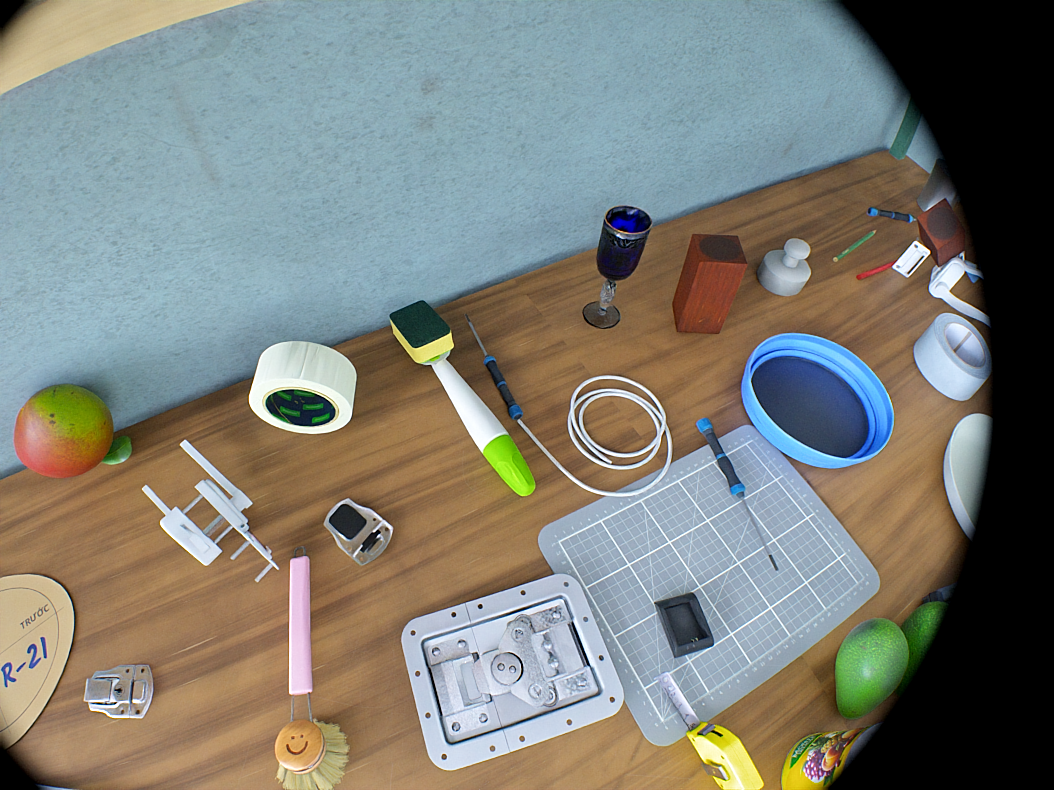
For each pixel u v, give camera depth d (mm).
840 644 402
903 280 659
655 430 551
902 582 423
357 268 605
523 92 516
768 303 649
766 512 481
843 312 630
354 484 541
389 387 615
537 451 548
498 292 697
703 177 746
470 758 372
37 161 368
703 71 584
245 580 488
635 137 628
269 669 437
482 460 546
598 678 400
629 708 395
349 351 654
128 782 380
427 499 525
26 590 488
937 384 542
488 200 611
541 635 432
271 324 615
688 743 375
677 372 594
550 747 385
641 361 608
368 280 627
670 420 557
